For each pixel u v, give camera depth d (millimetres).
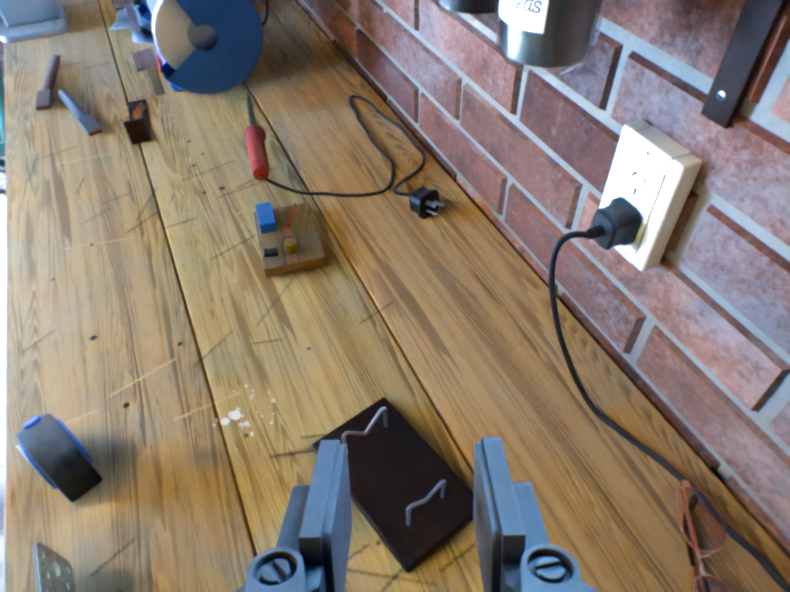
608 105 550
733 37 403
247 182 892
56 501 555
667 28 457
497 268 753
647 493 547
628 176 515
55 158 947
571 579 121
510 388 628
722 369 514
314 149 950
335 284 741
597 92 549
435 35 803
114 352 674
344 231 810
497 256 769
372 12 984
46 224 834
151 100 1069
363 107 1036
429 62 846
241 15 947
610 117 553
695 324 527
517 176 723
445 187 873
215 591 497
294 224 798
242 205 854
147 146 966
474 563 508
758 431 504
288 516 149
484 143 772
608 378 634
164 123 1014
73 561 517
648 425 595
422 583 498
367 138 968
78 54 1201
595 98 554
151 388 639
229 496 554
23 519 544
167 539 528
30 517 545
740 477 537
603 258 618
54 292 742
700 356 533
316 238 777
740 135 427
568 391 624
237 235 809
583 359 652
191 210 849
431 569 505
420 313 704
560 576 123
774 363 464
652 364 599
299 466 573
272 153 944
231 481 564
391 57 986
